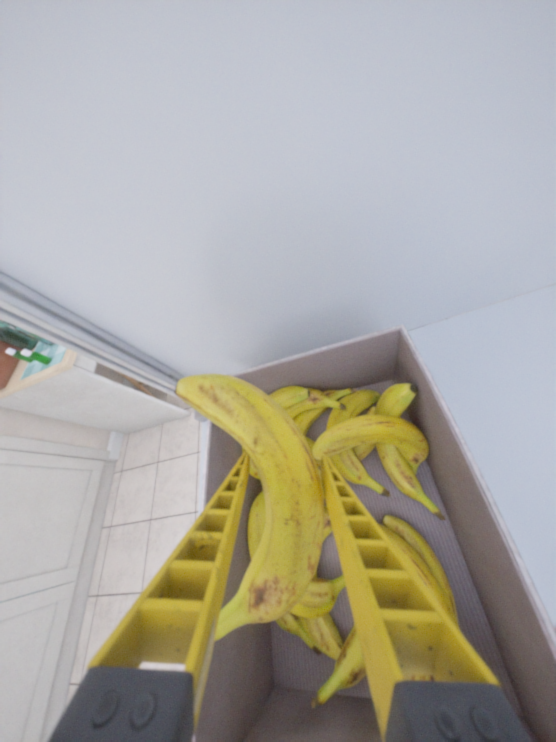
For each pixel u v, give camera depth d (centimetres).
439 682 5.3
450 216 24.3
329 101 16.0
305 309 33.0
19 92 13.9
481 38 14.6
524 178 22.1
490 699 5.1
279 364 30.1
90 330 29.3
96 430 152.1
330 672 26.0
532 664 16.2
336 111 16.5
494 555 18.0
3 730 87.1
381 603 7.8
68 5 11.8
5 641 93.8
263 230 22.9
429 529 28.3
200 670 5.9
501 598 18.7
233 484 12.2
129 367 33.8
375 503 31.4
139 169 17.7
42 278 23.8
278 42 13.7
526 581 15.0
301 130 17.1
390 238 25.5
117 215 20.1
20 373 100.8
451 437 20.6
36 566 108.2
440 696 5.1
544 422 29.2
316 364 31.1
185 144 16.9
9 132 15.2
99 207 19.4
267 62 14.3
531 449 28.5
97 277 24.6
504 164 20.8
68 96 14.3
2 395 100.2
